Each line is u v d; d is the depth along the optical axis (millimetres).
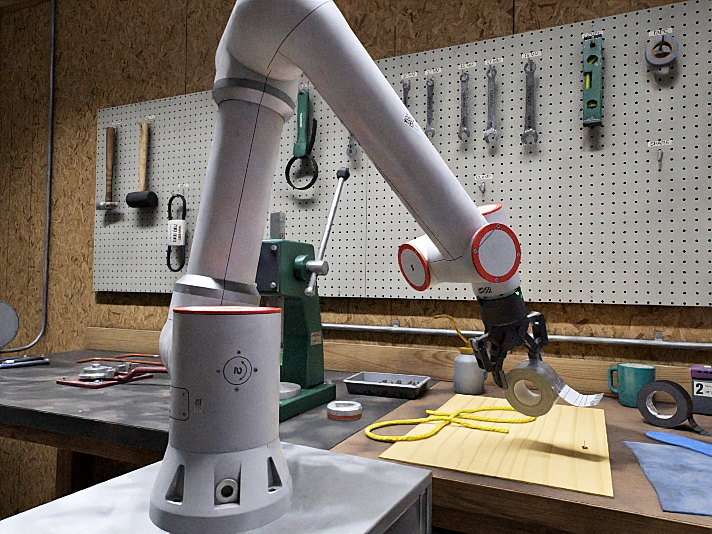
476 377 1318
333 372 1625
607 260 1328
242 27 622
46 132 2305
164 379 1474
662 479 755
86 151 2195
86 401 1196
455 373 1343
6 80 2433
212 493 496
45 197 2292
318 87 624
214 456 507
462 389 1321
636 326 1322
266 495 518
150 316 2012
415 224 1546
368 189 1615
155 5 2060
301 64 614
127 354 1908
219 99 699
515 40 1446
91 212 2170
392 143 627
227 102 690
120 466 2045
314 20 584
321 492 593
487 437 939
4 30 2451
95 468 2101
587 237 1350
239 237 671
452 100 1514
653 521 637
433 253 741
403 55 1583
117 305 2087
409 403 1212
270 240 1099
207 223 670
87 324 2154
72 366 1685
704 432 1010
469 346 1348
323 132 1690
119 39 2137
